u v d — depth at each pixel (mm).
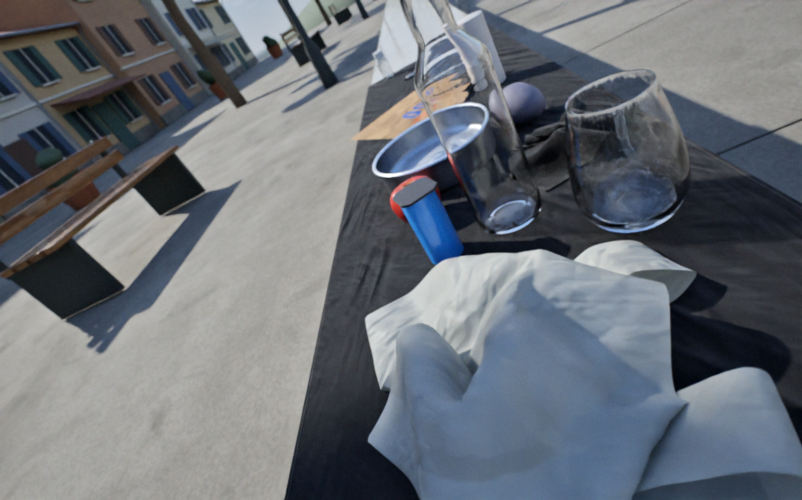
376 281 513
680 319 295
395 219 615
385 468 314
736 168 380
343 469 330
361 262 565
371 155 894
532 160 518
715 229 340
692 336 282
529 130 634
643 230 375
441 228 449
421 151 745
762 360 252
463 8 3091
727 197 359
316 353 459
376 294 492
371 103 1276
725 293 295
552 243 418
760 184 353
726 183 372
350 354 431
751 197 348
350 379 403
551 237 425
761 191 347
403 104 1087
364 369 405
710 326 282
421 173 592
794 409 227
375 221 641
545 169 514
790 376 239
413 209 434
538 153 511
